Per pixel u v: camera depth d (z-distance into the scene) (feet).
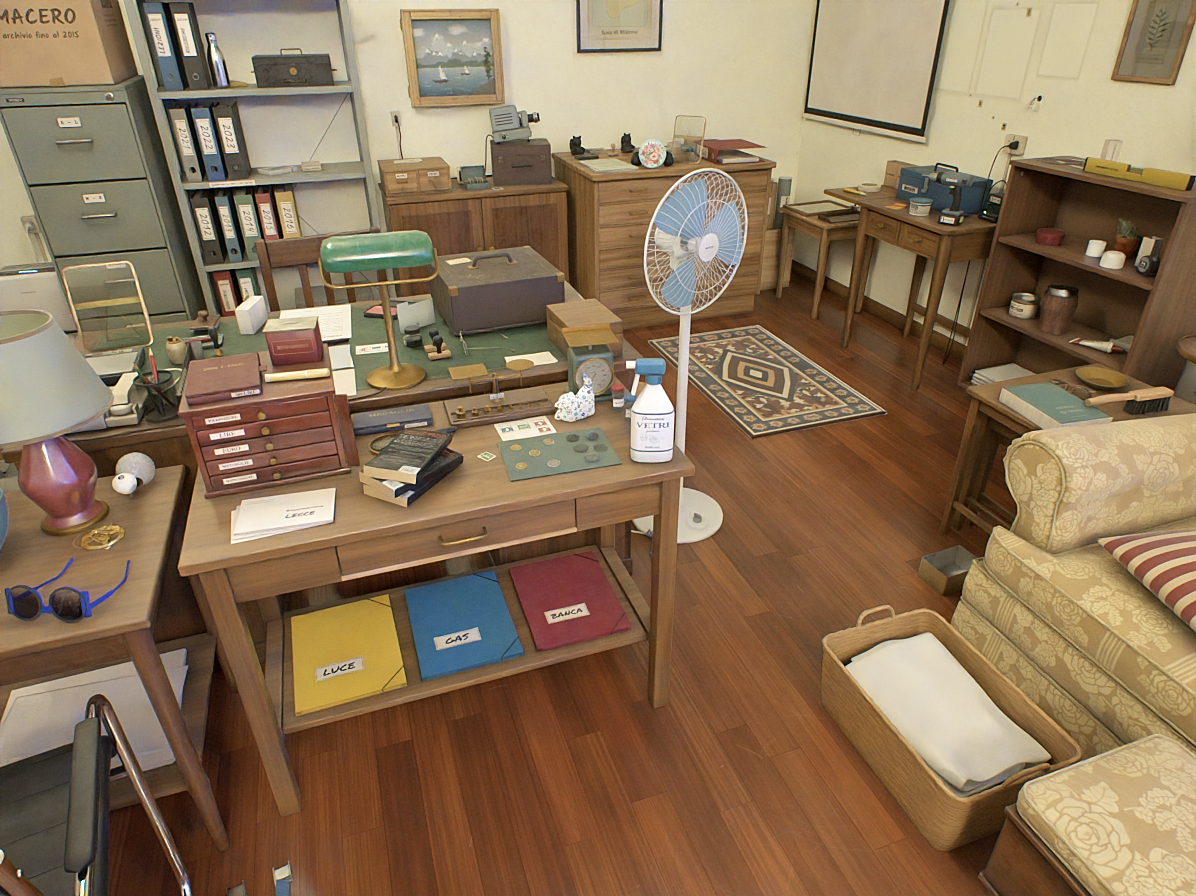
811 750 6.180
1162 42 9.048
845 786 5.893
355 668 5.959
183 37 11.012
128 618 4.319
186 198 12.904
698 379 12.250
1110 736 5.646
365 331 7.422
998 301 11.080
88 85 10.166
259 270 13.812
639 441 5.298
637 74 14.421
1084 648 5.710
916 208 11.374
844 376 12.416
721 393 11.813
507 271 7.476
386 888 5.227
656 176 12.924
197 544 4.589
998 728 5.617
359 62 12.822
